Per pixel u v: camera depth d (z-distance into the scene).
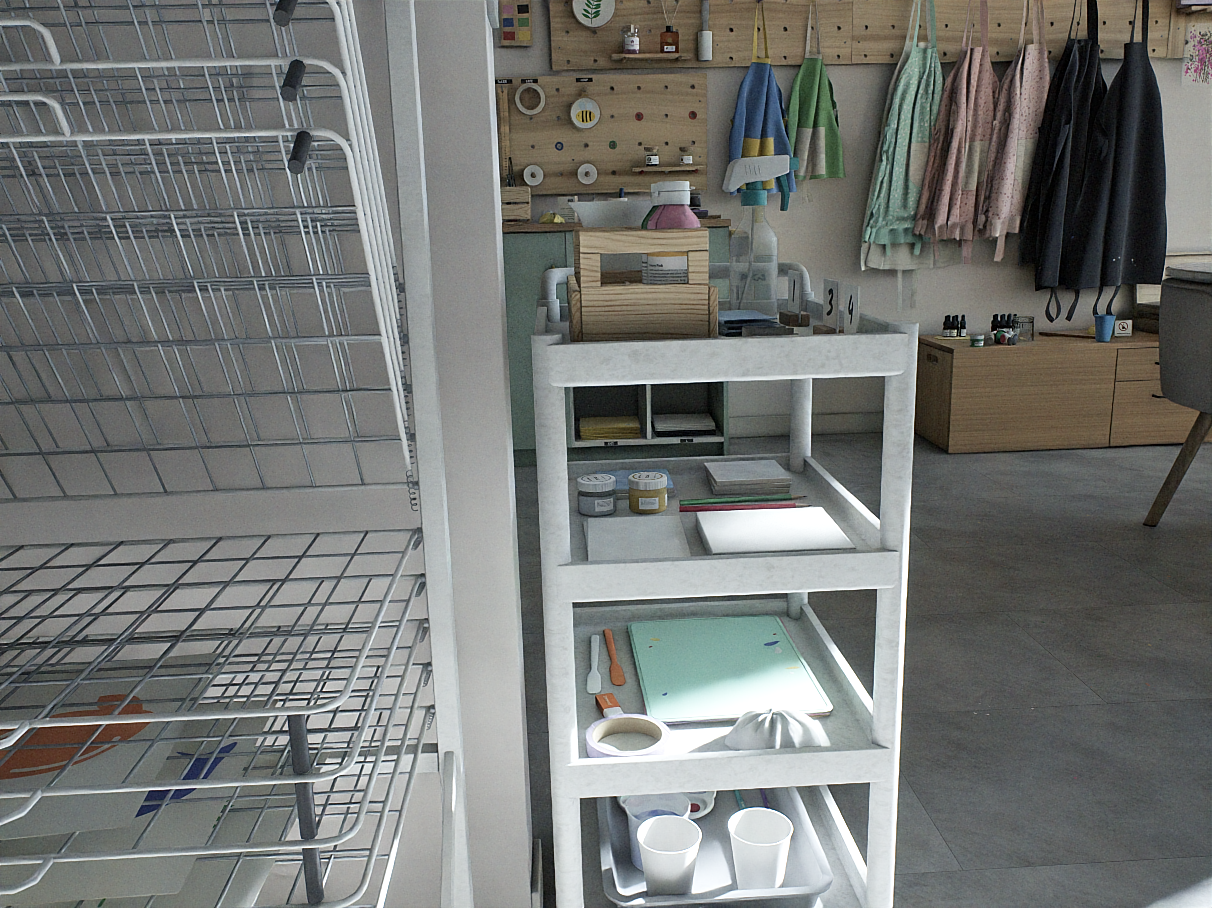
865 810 1.620
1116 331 4.051
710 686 1.270
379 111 1.080
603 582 1.027
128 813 0.733
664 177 4.001
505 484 1.183
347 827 1.275
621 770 1.077
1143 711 1.909
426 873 1.296
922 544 2.879
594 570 1.023
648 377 0.981
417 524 1.188
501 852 1.295
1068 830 1.554
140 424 1.143
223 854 0.849
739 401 4.267
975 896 1.412
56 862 0.763
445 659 1.078
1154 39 3.983
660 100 3.933
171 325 1.120
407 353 1.141
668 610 1.497
